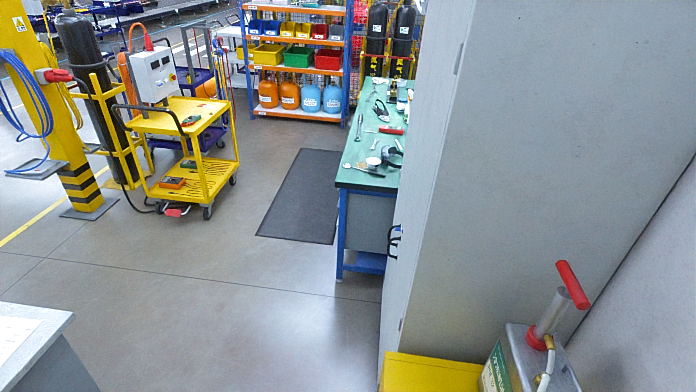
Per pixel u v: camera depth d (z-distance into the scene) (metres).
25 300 2.097
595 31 0.521
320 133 4.231
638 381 0.674
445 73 0.721
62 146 2.452
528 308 0.860
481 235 0.756
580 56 0.542
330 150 3.867
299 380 1.782
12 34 2.047
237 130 4.191
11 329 1.125
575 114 0.591
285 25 4.057
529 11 0.518
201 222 2.765
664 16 0.501
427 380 0.901
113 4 8.469
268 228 2.735
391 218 2.034
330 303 2.182
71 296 2.136
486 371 0.838
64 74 2.214
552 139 0.620
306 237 2.669
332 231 2.741
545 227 0.724
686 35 0.510
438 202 0.723
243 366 1.828
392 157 2.108
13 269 2.288
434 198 0.719
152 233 2.633
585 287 0.799
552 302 0.656
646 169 0.628
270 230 2.717
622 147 0.612
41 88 2.256
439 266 0.821
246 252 2.515
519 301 0.851
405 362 0.939
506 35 0.539
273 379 1.780
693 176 0.606
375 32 3.896
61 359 1.186
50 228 2.626
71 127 2.505
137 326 1.990
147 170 3.360
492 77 0.576
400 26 3.838
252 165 3.530
